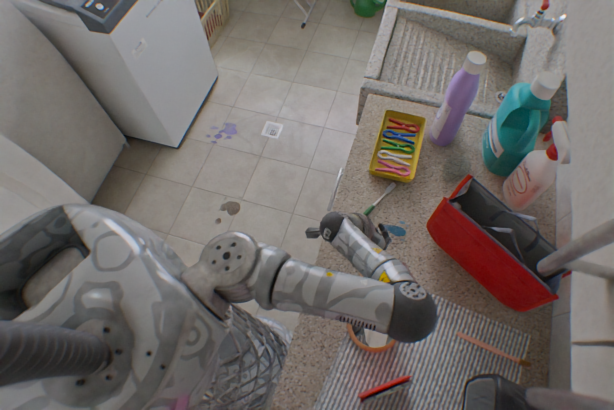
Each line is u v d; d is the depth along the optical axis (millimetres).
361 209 920
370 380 744
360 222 635
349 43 2458
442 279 836
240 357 771
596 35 342
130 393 354
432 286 830
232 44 2492
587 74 333
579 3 399
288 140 2120
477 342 764
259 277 429
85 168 1799
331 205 1039
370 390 693
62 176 1657
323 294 426
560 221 870
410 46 1232
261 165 2050
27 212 1296
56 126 1546
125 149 2130
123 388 356
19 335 266
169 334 387
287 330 1513
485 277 782
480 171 958
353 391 736
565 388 680
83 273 399
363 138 1016
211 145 2120
